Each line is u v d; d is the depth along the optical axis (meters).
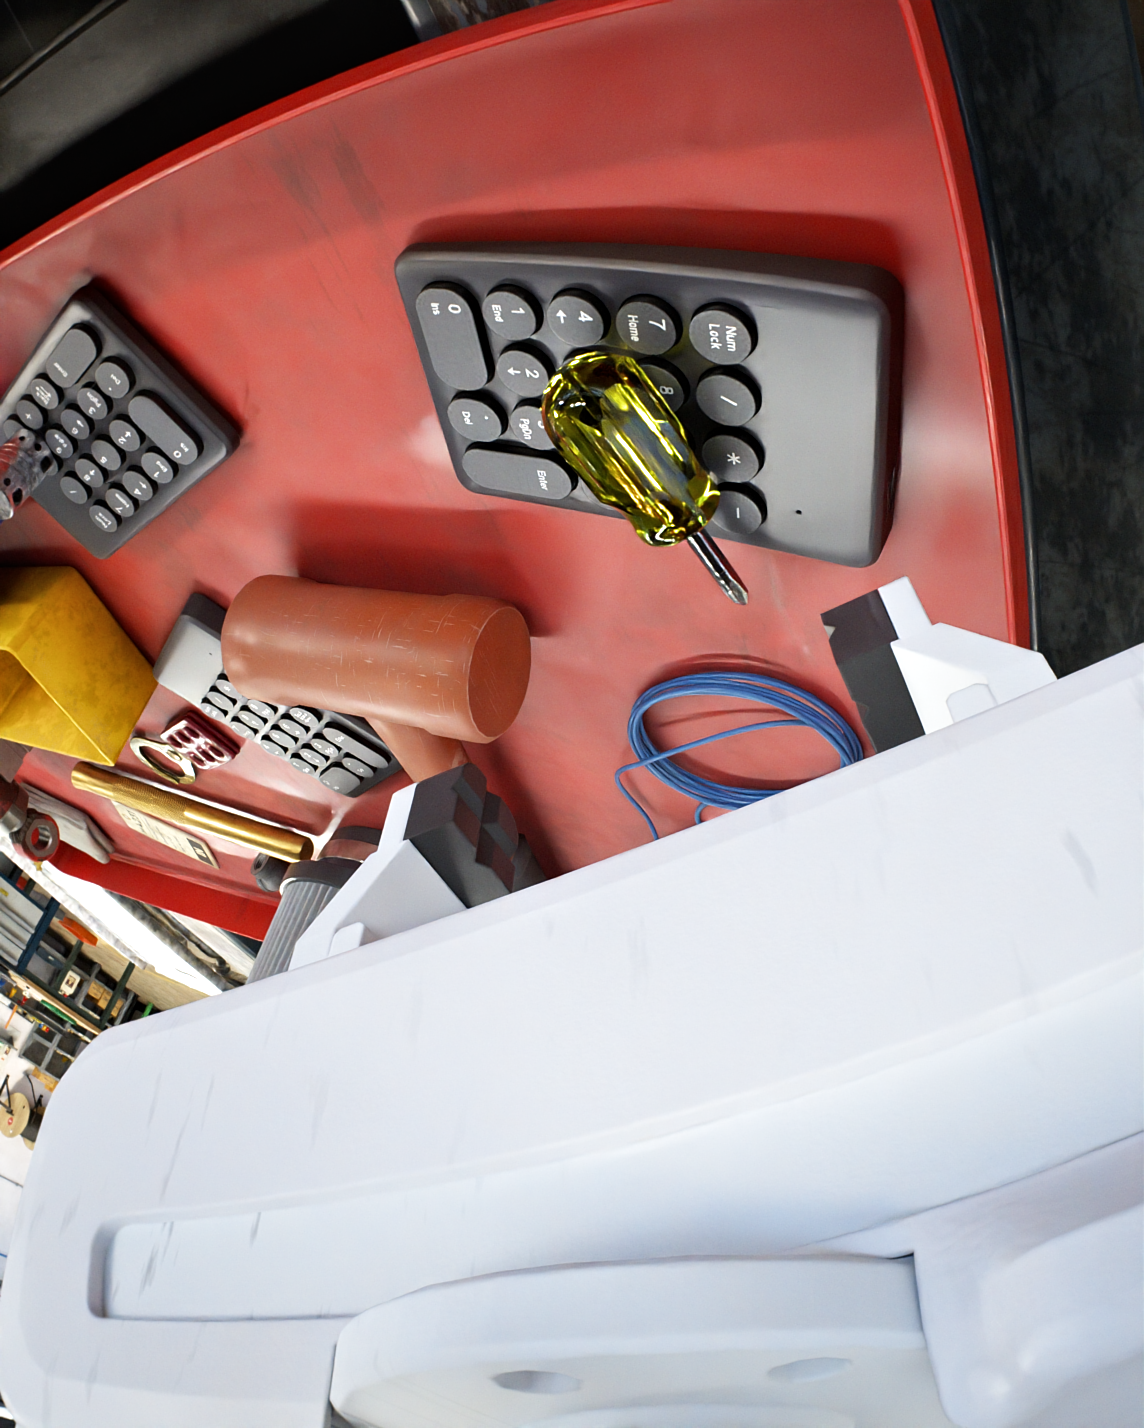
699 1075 0.086
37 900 5.985
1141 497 0.478
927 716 0.138
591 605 0.360
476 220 0.242
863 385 0.225
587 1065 0.093
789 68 0.180
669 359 0.243
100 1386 0.083
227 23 0.346
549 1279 0.061
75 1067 0.136
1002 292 0.419
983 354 0.184
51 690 0.463
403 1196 0.093
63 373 0.324
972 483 0.256
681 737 0.407
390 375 0.300
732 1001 0.090
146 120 0.403
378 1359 0.063
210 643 0.454
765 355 0.230
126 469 0.365
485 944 0.113
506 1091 0.095
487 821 0.168
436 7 0.191
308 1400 0.074
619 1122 0.086
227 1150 0.106
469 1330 0.060
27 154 0.435
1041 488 0.504
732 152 0.203
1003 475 0.209
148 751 0.650
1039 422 0.471
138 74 0.378
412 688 0.348
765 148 0.199
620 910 0.107
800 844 0.101
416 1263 0.086
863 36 0.167
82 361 0.317
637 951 0.101
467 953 0.113
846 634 0.141
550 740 0.445
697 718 0.392
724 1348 0.056
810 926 0.092
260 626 0.373
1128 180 0.343
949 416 0.242
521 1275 0.062
